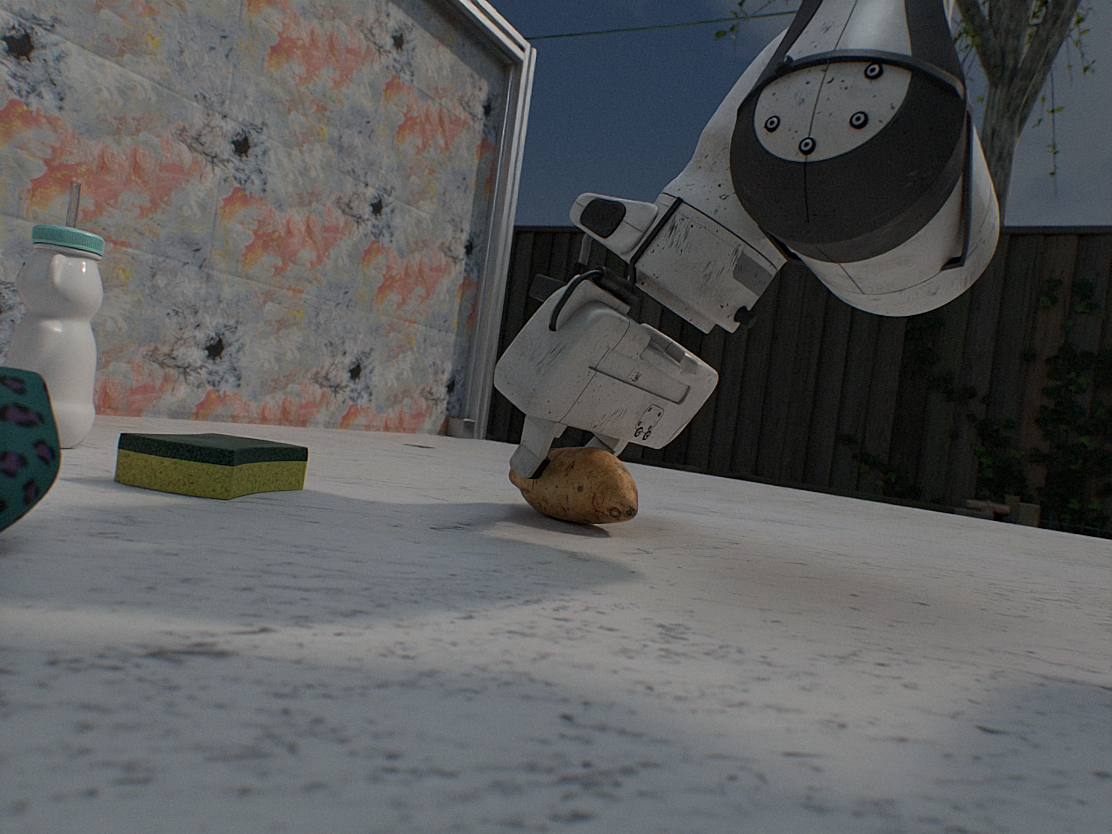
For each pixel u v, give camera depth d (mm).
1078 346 2704
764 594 355
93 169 847
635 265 471
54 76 804
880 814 154
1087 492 2668
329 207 1147
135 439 424
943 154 318
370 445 959
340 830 123
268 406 1090
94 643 189
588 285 422
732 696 210
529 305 3720
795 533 618
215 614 222
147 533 314
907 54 320
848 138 320
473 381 1504
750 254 454
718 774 161
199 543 308
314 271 1136
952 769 182
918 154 317
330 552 322
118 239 879
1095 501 2638
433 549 356
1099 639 360
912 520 919
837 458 3038
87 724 148
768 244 455
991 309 2824
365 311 1239
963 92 318
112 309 881
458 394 1491
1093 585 550
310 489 500
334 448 843
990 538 818
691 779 157
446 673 198
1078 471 2667
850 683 237
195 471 415
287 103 1061
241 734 151
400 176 1276
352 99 1164
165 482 417
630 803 144
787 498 1006
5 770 129
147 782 130
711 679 222
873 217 331
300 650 201
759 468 3173
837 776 168
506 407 3734
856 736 194
